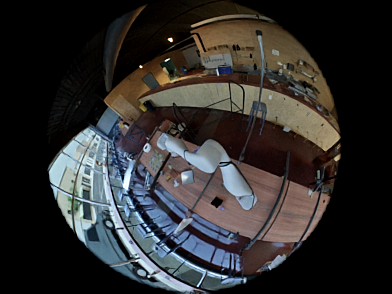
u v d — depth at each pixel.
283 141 1.327
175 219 1.518
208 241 0.994
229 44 1.434
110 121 5.407
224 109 2.485
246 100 1.714
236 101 1.943
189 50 5.148
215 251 0.765
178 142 0.371
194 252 0.860
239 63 1.990
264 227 0.300
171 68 8.351
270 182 0.516
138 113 5.333
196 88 2.249
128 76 3.482
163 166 1.051
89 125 3.376
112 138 5.609
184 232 1.272
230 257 0.492
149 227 1.415
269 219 0.322
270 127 1.641
